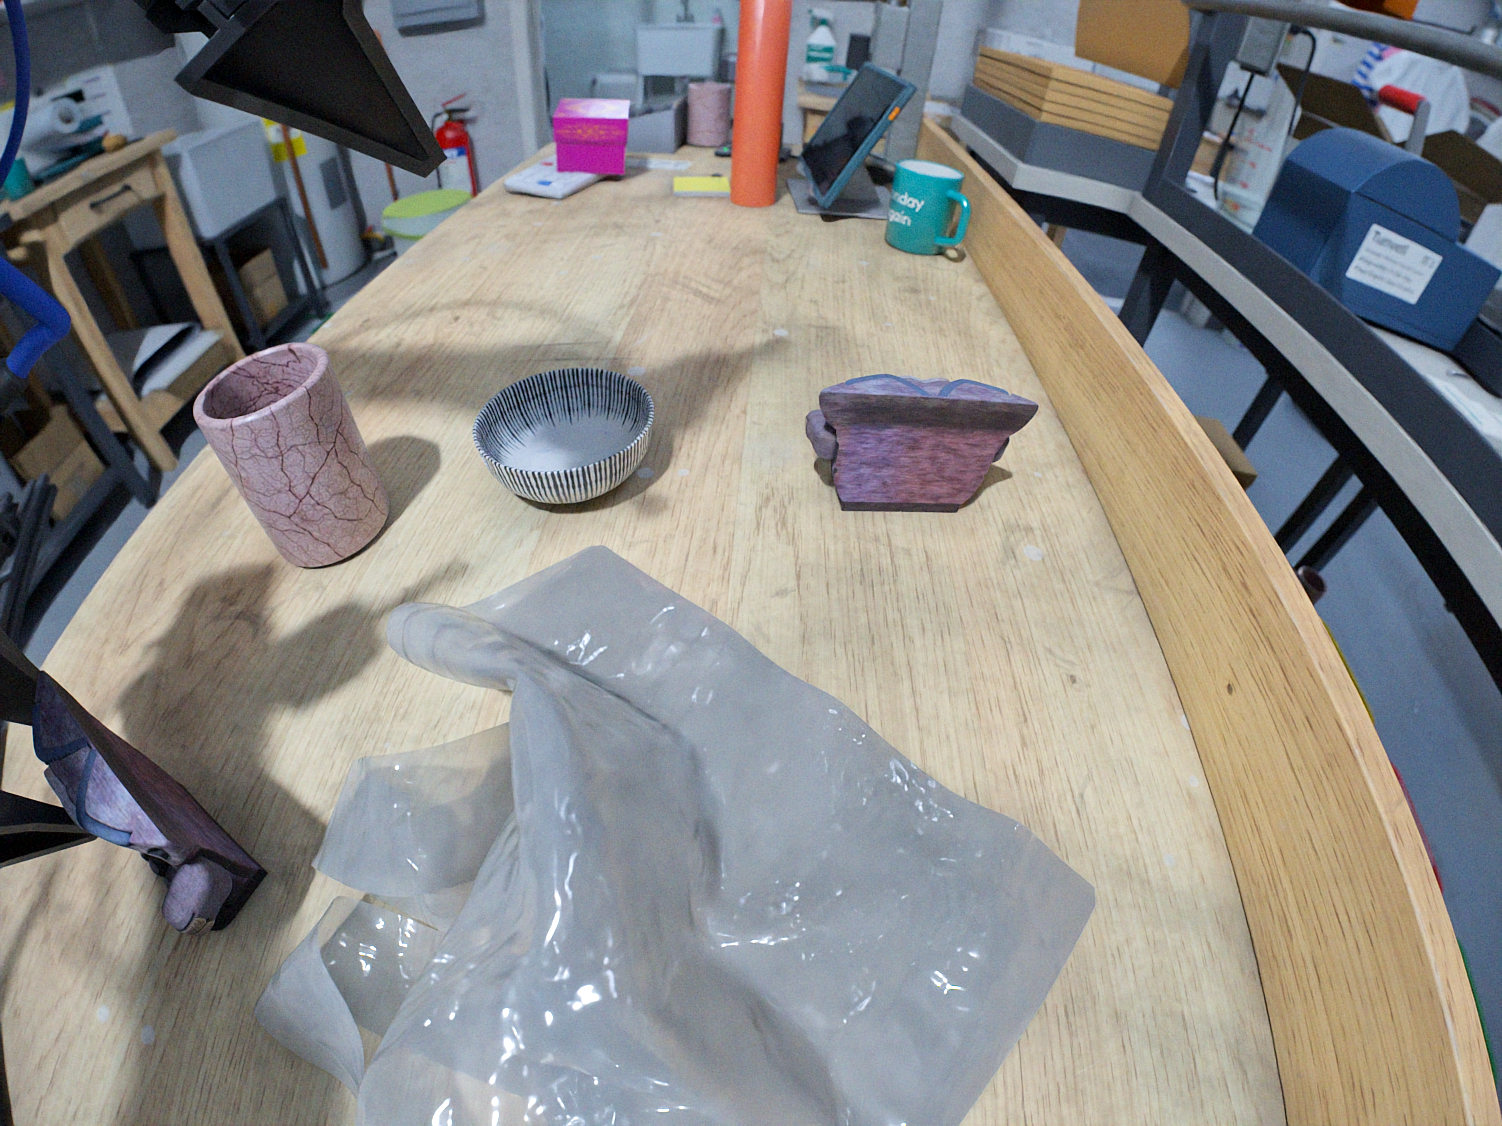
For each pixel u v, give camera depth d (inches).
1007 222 22.25
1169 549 12.46
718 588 12.81
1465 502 11.39
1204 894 8.94
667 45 141.57
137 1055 5.57
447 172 83.24
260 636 10.96
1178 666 11.81
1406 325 19.12
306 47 4.63
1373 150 15.36
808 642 12.09
